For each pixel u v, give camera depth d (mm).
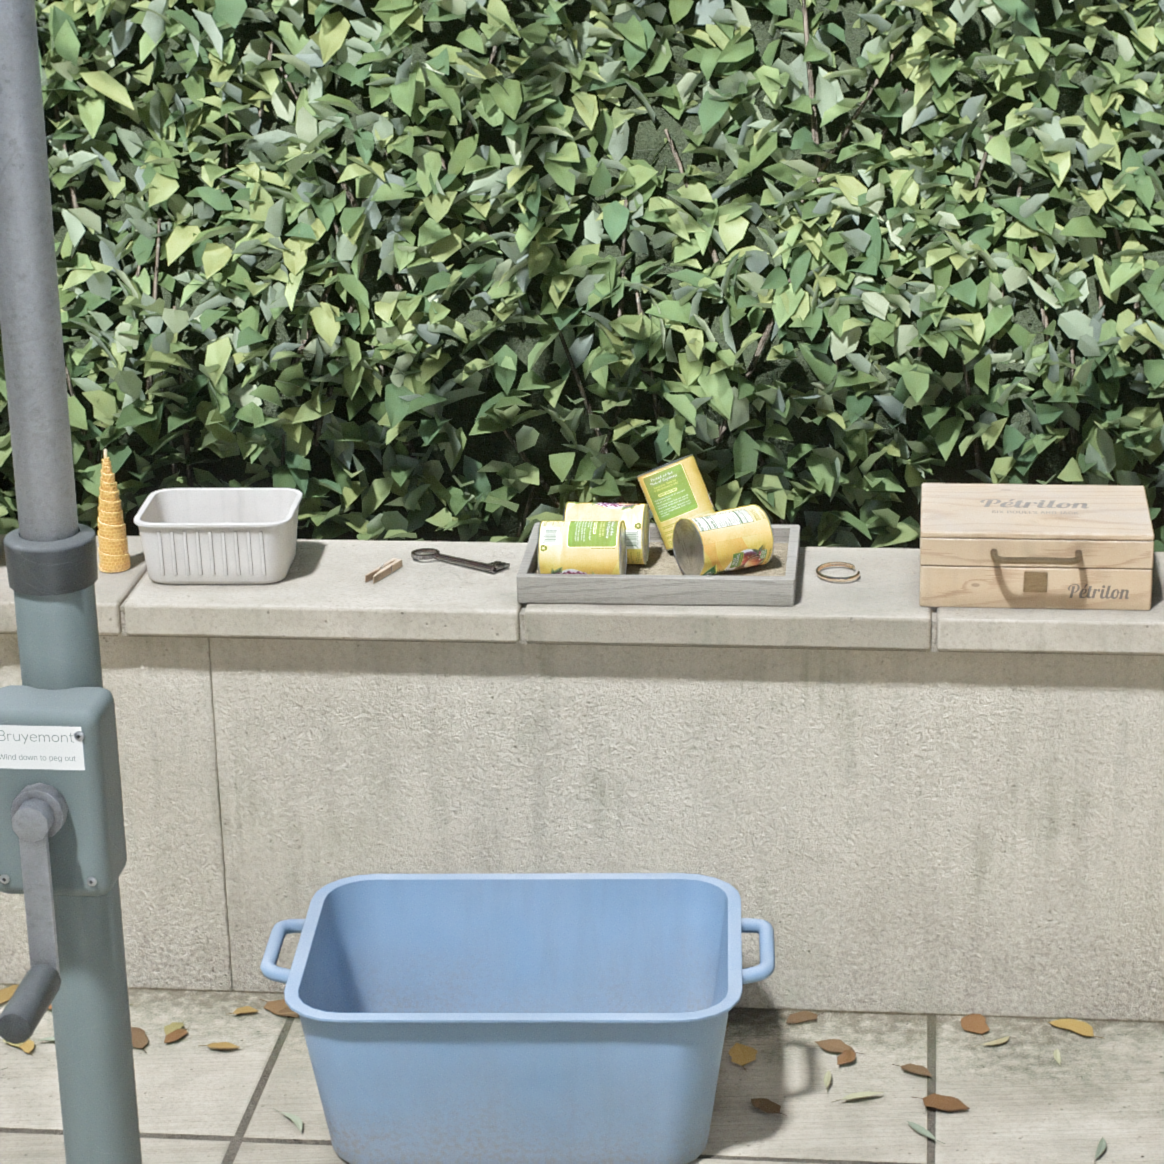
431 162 3925
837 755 3707
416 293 4151
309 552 3883
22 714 2180
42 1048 3786
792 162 3867
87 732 2177
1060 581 3603
